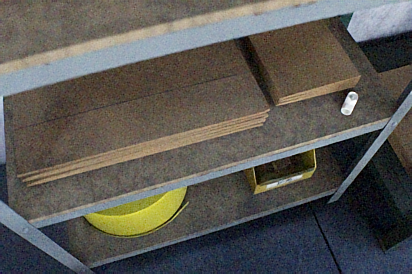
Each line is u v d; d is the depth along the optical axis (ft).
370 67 3.061
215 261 4.121
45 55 1.364
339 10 1.629
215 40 1.569
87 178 2.619
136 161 2.677
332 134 2.760
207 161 2.667
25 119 2.648
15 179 2.623
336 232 4.246
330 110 2.859
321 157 4.201
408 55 4.665
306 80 2.855
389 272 4.009
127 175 2.625
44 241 2.830
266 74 2.921
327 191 4.009
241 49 3.170
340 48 3.011
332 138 2.823
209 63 2.863
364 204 4.400
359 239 4.199
